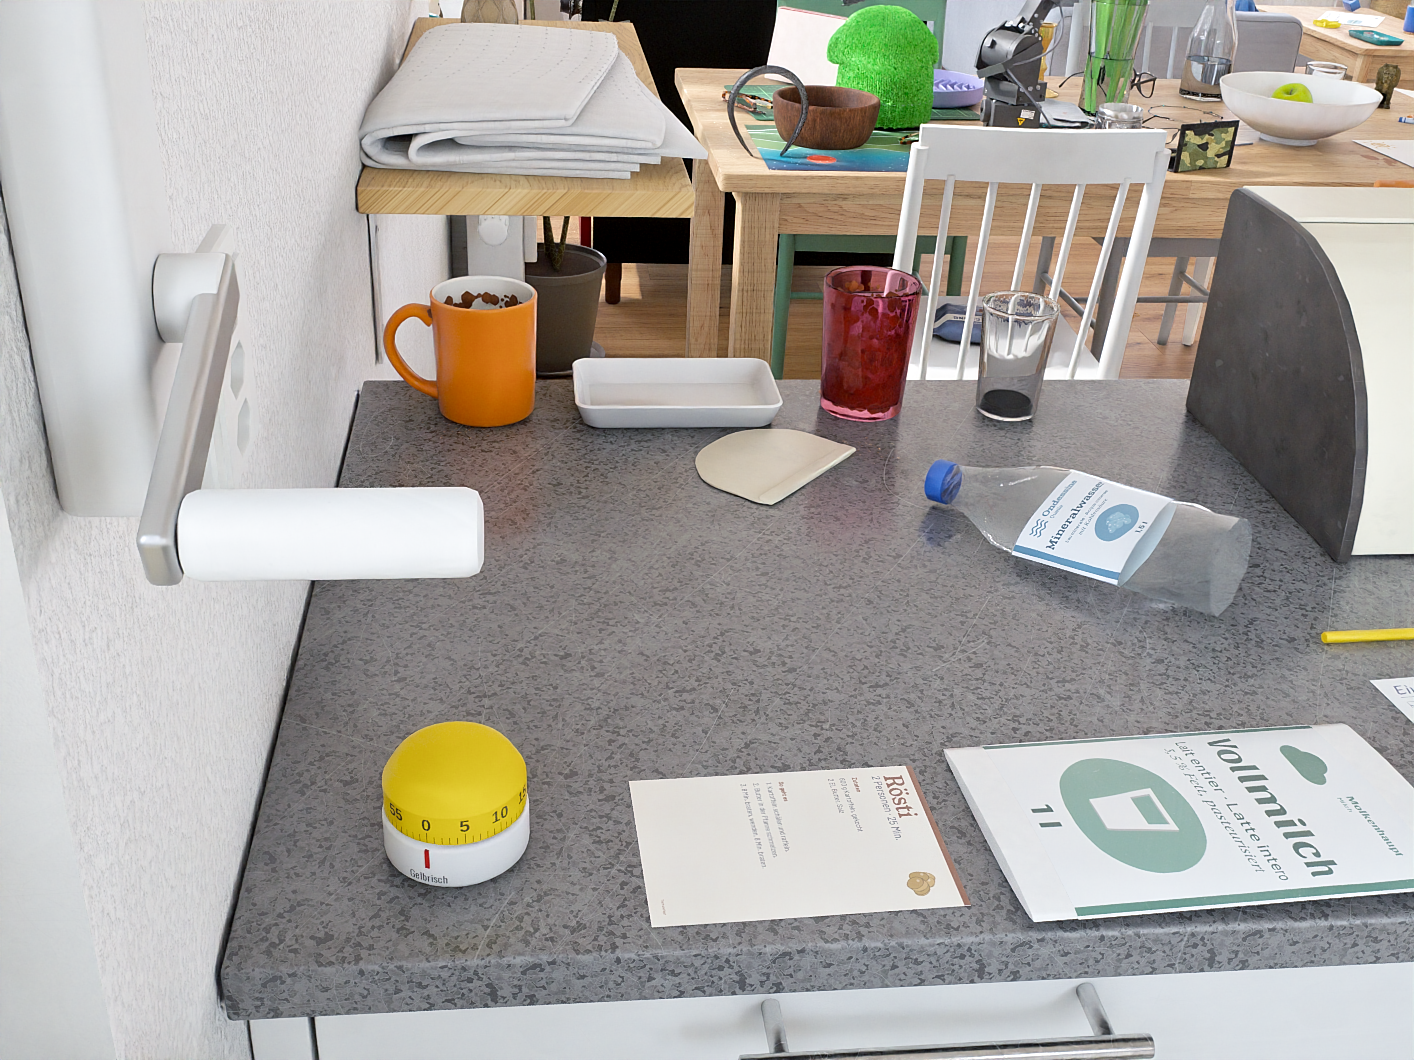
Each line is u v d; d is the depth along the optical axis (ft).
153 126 1.381
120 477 1.394
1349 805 2.446
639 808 2.407
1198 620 3.010
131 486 1.400
